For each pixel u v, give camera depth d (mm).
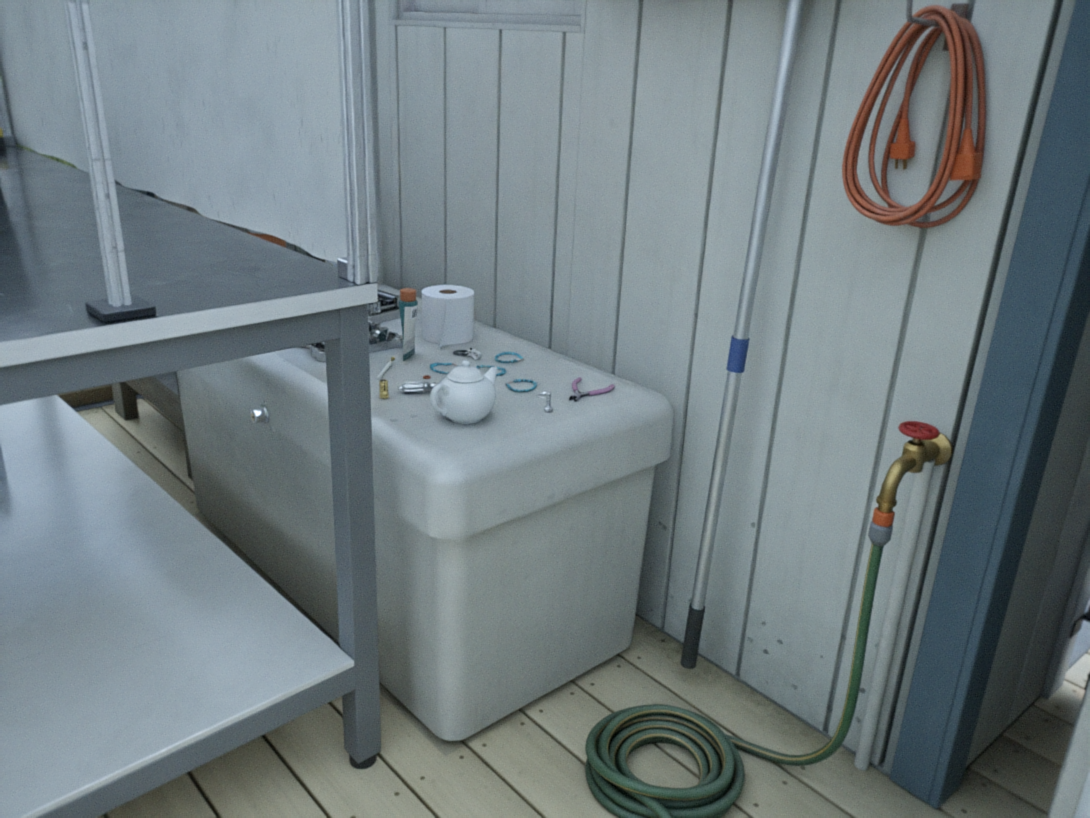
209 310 1137
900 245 1404
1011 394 1313
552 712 1746
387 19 2273
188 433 2278
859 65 1392
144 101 1782
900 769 1598
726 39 1565
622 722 1662
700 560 1731
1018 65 1230
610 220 1851
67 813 1230
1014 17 1222
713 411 1756
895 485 1358
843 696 1675
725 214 1635
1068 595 1768
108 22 1802
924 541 1484
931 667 1507
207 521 2363
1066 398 1399
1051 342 1258
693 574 1895
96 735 1323
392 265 2508
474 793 1554
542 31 1880
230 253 1417
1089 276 1248
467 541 1473
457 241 2258
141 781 1292
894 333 1443
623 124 1769
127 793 1283
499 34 1982
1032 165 1243
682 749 1670
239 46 1473
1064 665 1850
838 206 1467
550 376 1783
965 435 1393
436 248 2332
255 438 1952
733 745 1638
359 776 1580
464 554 1479
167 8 1628
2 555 1750
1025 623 1633
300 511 1864
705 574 1737
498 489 1451
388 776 1582
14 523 1861
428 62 2187
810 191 1510
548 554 1622
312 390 1679
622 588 1813
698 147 1647
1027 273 1261
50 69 2147
